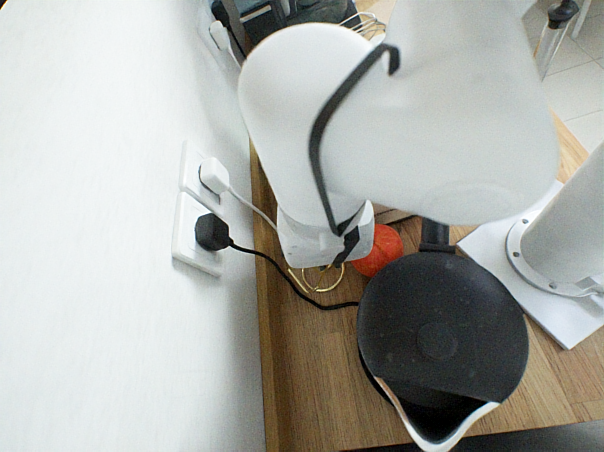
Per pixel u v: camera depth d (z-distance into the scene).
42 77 0.209
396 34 0.150
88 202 0.218
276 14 0.608
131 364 0.216
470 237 0.418
